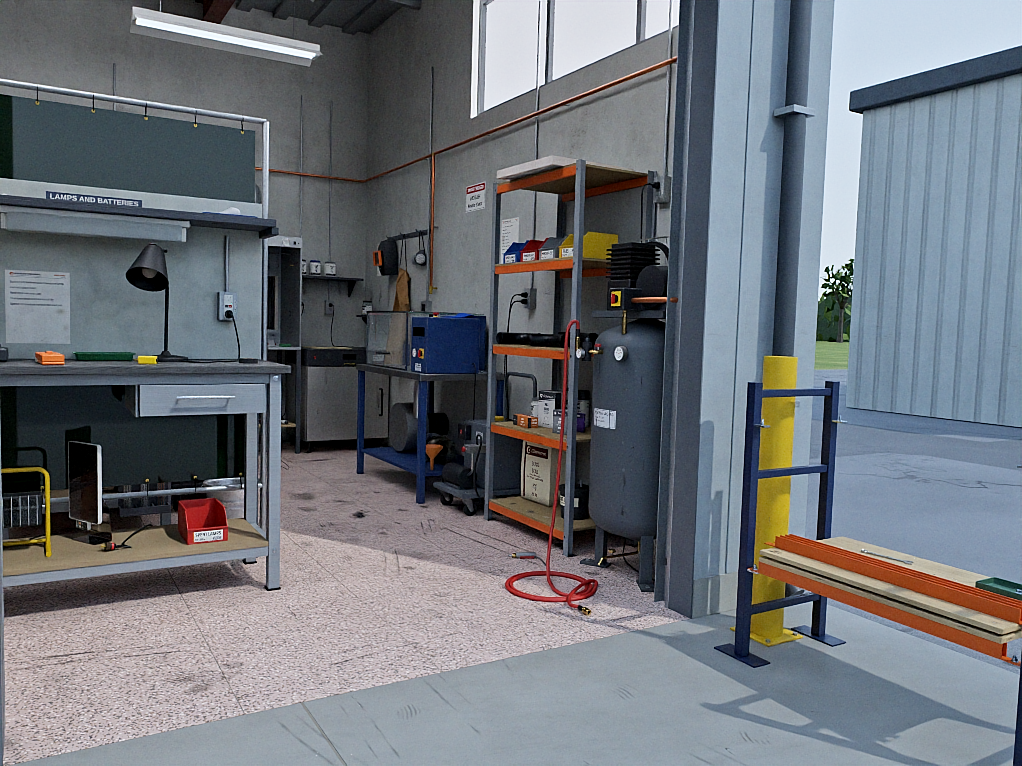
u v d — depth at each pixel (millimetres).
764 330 3134
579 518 4049
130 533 3267
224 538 3195
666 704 2342
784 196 3046
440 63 5972
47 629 2764
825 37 3184
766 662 2647
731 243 3010
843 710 2337
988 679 2578
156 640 2698
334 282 7217
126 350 3301
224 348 3497
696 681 2502
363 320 7080
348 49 7121
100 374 2860
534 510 4235
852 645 2829
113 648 2623
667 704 2342
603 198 4298
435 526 4321
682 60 3080
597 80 4331
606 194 4276
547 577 3397
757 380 3136
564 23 4737
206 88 6553
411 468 5020
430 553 3811
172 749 2022
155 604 3033
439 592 3261
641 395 3328
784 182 3045
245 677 2439
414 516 4531
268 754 2012
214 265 3450
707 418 3015
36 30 5931
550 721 2221
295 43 5851
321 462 6167
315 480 5468
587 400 4335
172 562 3031
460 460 5367
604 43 4411
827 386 2838
